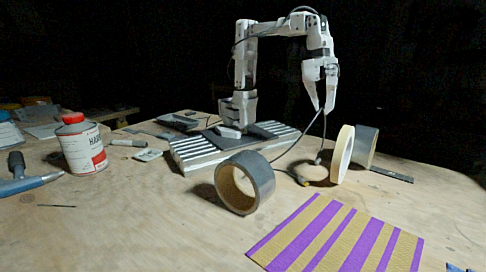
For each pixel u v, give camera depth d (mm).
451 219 348
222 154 505
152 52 3619
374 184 449
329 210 373
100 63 3193
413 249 290
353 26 4374
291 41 2265
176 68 4096
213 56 4773
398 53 3837
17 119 930
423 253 287
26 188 417
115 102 1720
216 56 4844
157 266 274
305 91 5237
